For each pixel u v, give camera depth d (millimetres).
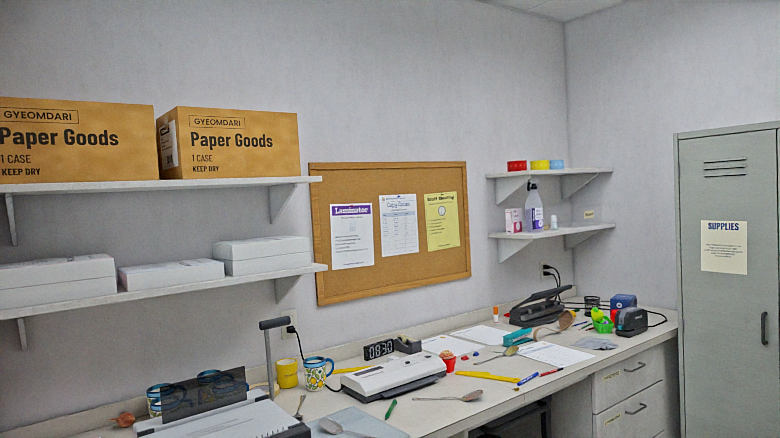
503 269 2774
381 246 2274
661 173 2678
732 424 2130
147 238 1715
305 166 2061
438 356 1942
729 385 2128
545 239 2988
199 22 1808
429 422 1521
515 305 2799
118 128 1408
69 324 1585
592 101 2967
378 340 2254
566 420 2102
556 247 3052
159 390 1675
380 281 2272
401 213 2336
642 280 2806
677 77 2576
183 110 1502
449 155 2529
